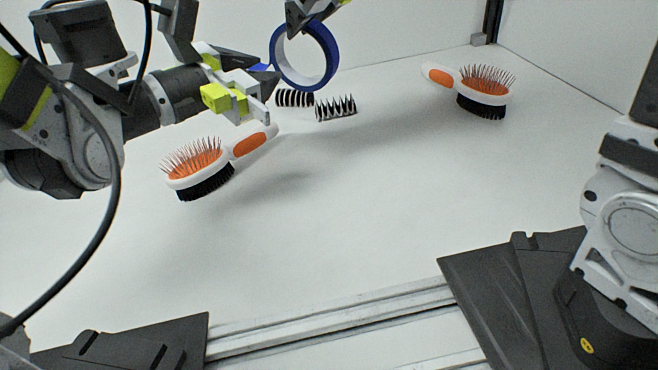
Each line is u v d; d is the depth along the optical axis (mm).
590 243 250
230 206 562
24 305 468
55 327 435
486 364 312
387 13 843
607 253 241
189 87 386
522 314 330
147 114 366
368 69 895
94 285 477
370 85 824
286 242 487
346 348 364
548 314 317
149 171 673
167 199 599
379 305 363
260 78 415
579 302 283
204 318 373
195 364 337
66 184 279
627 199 214
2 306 472
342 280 427
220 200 577
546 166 531
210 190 601
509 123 629
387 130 667
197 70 394
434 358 317
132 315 432
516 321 326
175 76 381
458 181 532
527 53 802
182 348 342
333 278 431
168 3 361
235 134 736
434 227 471
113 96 305
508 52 854
